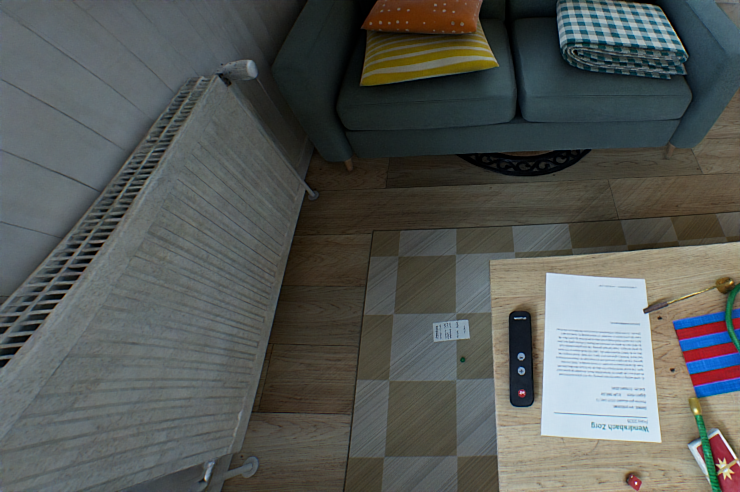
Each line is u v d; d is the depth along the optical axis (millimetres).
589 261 714
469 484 797
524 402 552
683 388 568
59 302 449
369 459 828
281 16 1195
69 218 536
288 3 1240
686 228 1197
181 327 622
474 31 912
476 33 1005
